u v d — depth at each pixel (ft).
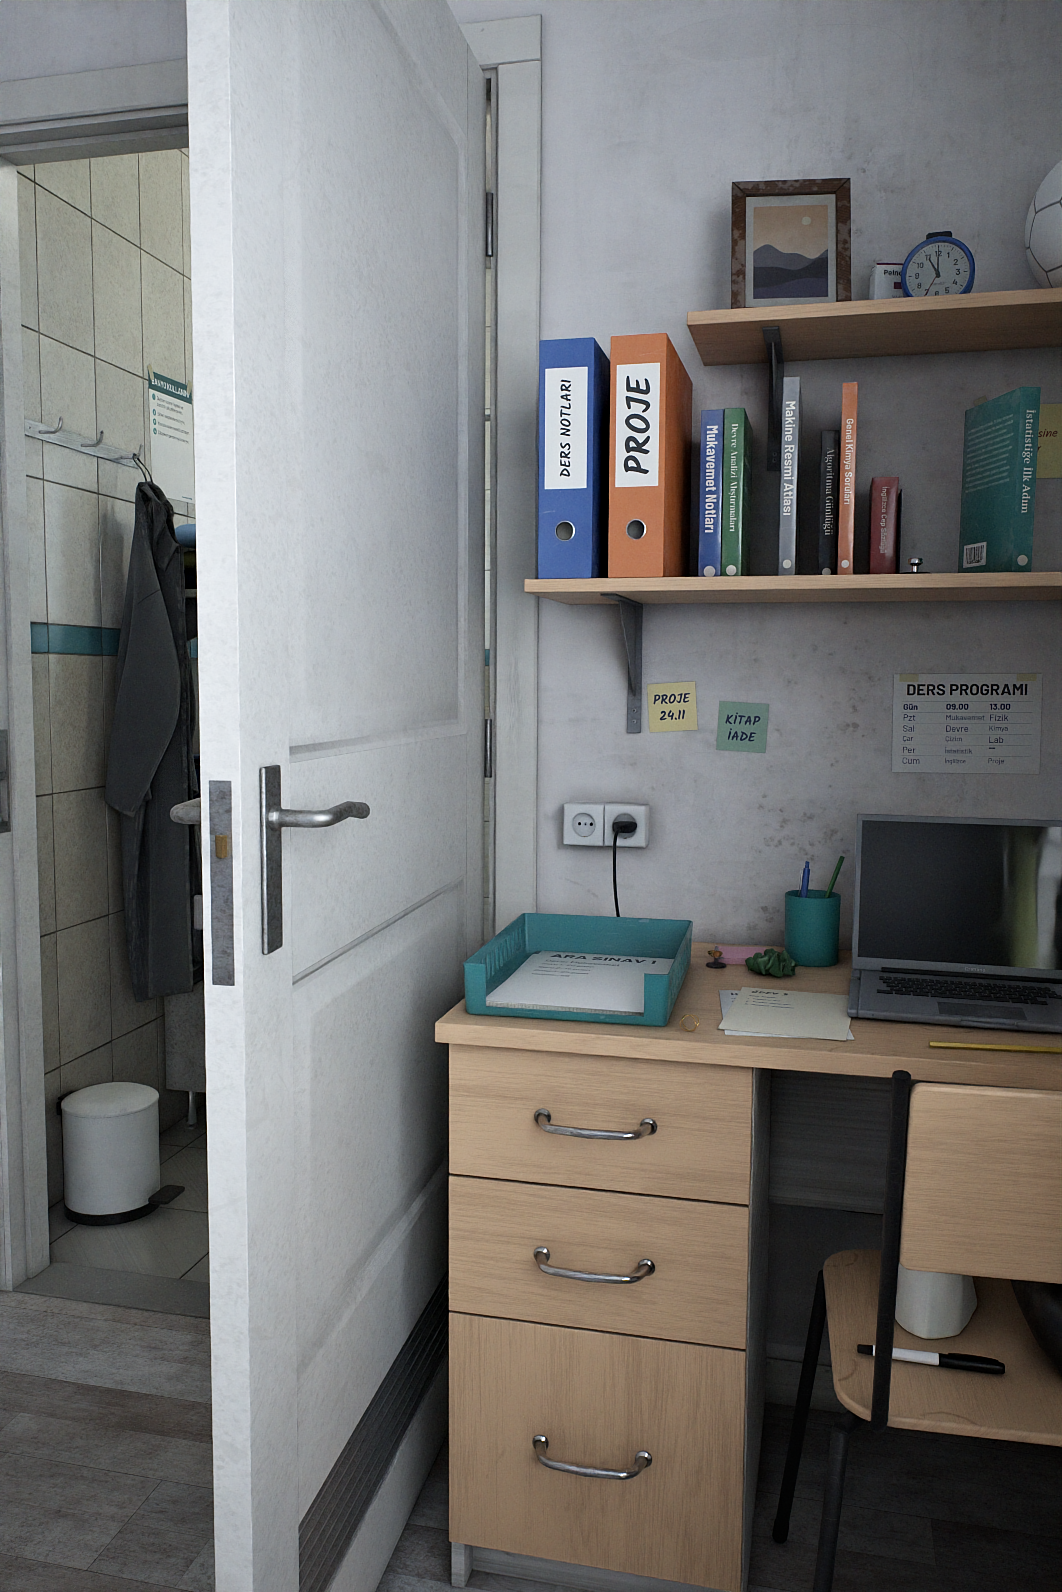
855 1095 6.142
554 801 6.630
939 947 5.598
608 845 6.442
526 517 6.494
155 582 9.395
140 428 9.821
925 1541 5.534
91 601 9.237
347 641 4.599
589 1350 4.943
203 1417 6.431
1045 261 5.374
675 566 5.829
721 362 6.167
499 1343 5.033
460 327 6.092
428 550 5.596
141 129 7.003
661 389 5.382
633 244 6.281
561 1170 4.906
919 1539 5.547
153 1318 7.420
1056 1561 5.413
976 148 5.864
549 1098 4.892
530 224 6.357
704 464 5.723
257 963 3.851
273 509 3.887
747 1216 4.742
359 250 4.624
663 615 6.406
